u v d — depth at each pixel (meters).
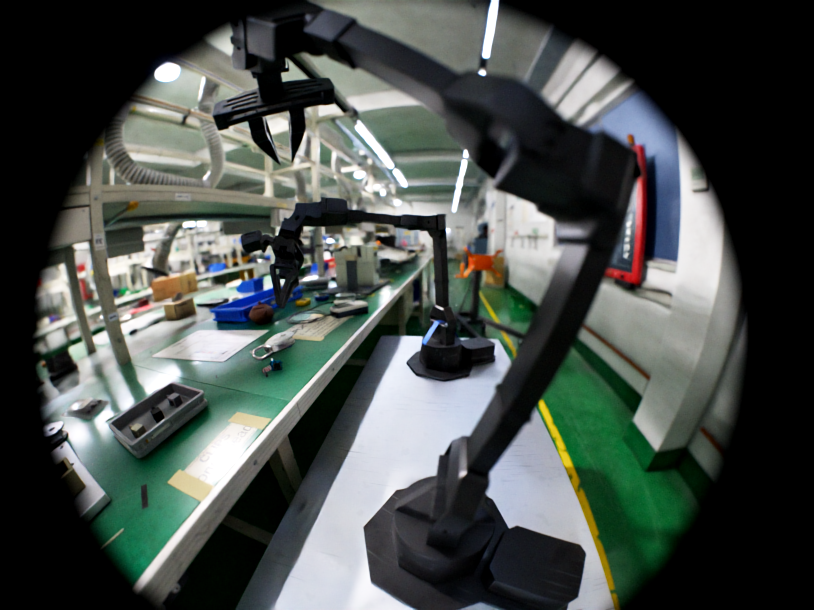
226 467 0.248
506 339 2.715
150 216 0.781
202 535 0.178
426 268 9.790
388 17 1.263
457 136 0.145
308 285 1.300
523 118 0.085
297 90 0.208
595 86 1.174
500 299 4.587
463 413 0.573
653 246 1.158
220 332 0.713
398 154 5.573
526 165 0.104
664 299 1.044
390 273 1.854
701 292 0.614
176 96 1.702
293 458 0.461
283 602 0.204
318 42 0.113
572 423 1.360
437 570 0.216
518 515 0.317
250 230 1.477
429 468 0.429
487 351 0.802
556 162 0.094
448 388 0.677
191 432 0.296
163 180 0.622
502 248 5.806
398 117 3.662
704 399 0.676
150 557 0.122
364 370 0.789
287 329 0.717
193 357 0.538
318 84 0.216
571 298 0.137
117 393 0.366
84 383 0.386
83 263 3.051
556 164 0.094
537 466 0.402
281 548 0.279
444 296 0.711
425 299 4.624
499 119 0.089
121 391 0.375
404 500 0.272
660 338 1.118
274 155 0.285
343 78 2.350
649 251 1.210
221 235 1.264
